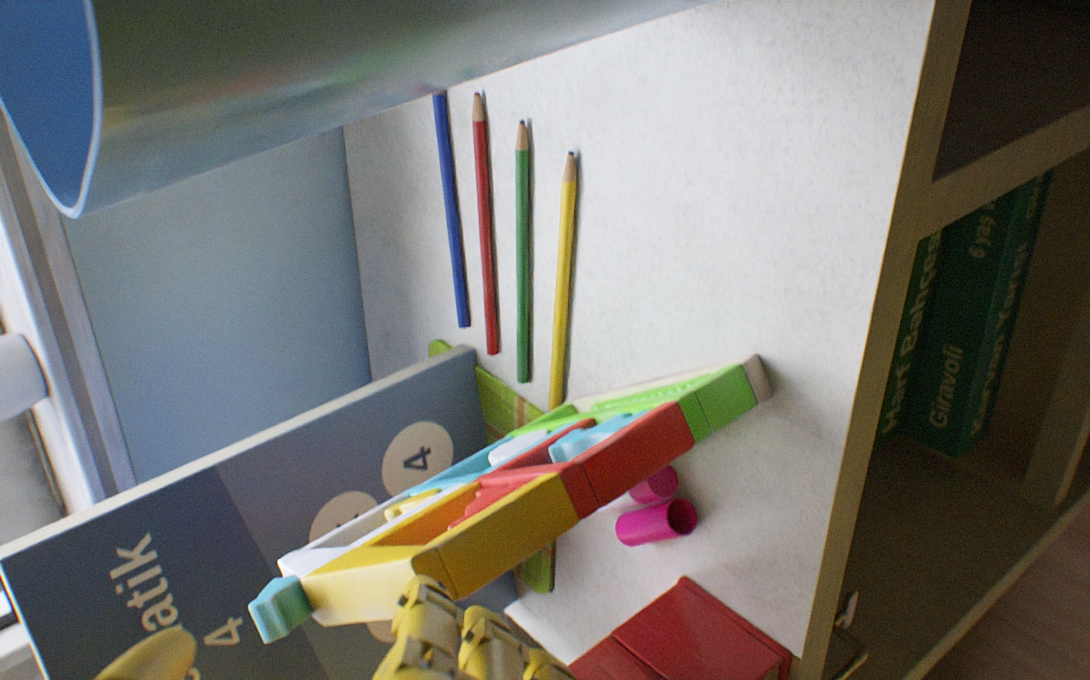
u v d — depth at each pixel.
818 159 0.359
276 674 0.550
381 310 0.672
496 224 0.530
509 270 0.537
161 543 0.486
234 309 0.640
